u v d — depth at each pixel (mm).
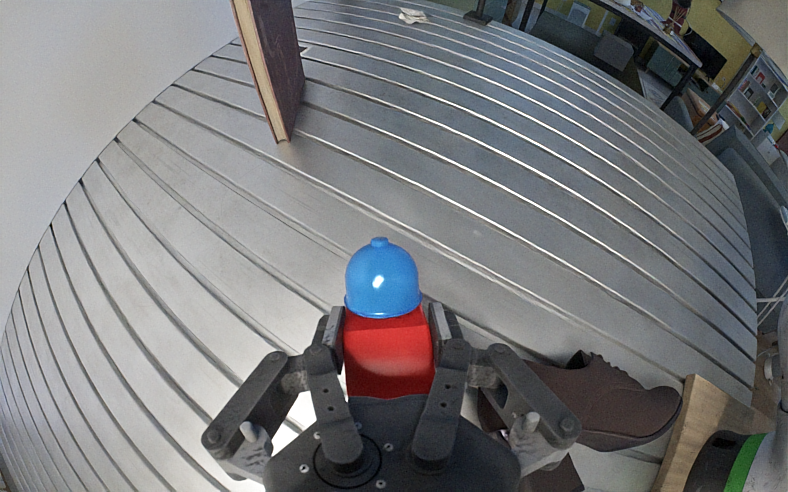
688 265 318
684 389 233
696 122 1802
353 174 337
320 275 281
